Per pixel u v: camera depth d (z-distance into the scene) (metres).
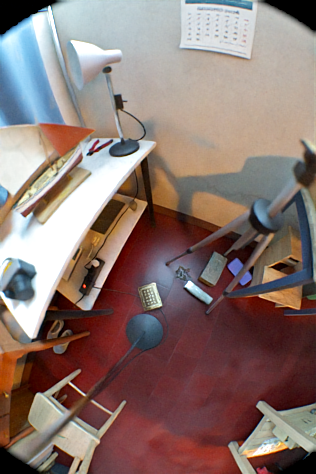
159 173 0.835
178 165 0.724
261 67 0.157
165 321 0.873
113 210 0.919
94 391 0.163
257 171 0.533
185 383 0.665
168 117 0.490
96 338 0.819
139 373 0.710
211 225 1.080
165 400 0.605
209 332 0.822
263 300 0.878
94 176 0.456
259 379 0.598
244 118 0.361
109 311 0.836
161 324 0.865
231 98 0.315
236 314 0.858
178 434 0.430
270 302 0.863
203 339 0.803
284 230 0.730
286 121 0.274
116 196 0.989
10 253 0.337
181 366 0.727
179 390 0.640
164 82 0.342
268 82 0.192
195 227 1.170
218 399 0.573
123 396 0.617
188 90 0.349
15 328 0.535
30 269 0.281
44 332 0.804
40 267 0.314
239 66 0.192
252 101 0.286
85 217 0.376
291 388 0.468
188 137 0.549
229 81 0.259
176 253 1.079
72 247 0.338
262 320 0.812
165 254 1.079
